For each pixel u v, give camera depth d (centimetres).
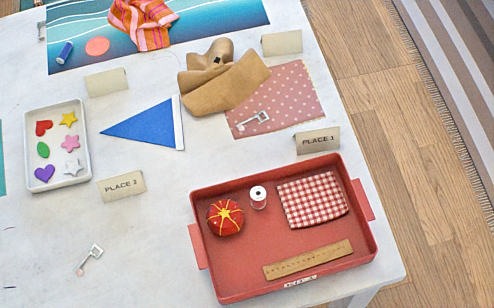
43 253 105.6
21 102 123.1
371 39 222.5
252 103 120.6
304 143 112.6
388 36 223.1
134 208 109.8
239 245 105.3
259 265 103.3
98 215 109.3
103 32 131.8
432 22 226.0
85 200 110.9
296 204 107.6
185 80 119.6
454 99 207.2
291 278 101.9
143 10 132.7
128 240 106.6
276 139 116.3
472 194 188.6
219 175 112.8
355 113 205.8
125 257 105.0
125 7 130.4
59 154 115.8
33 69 127.5
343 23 226.8
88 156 113.8
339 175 111.5
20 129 119.6
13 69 127.9
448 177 192.2
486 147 196.8
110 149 116.4
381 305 171.6
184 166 114.0
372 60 217.3
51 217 109.3
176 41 129.5
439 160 195.5
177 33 130.7
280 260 103.7
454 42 220.7
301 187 109.2
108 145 116.8
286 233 106.2
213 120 119.0
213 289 101.7
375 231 106.1
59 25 133.8
